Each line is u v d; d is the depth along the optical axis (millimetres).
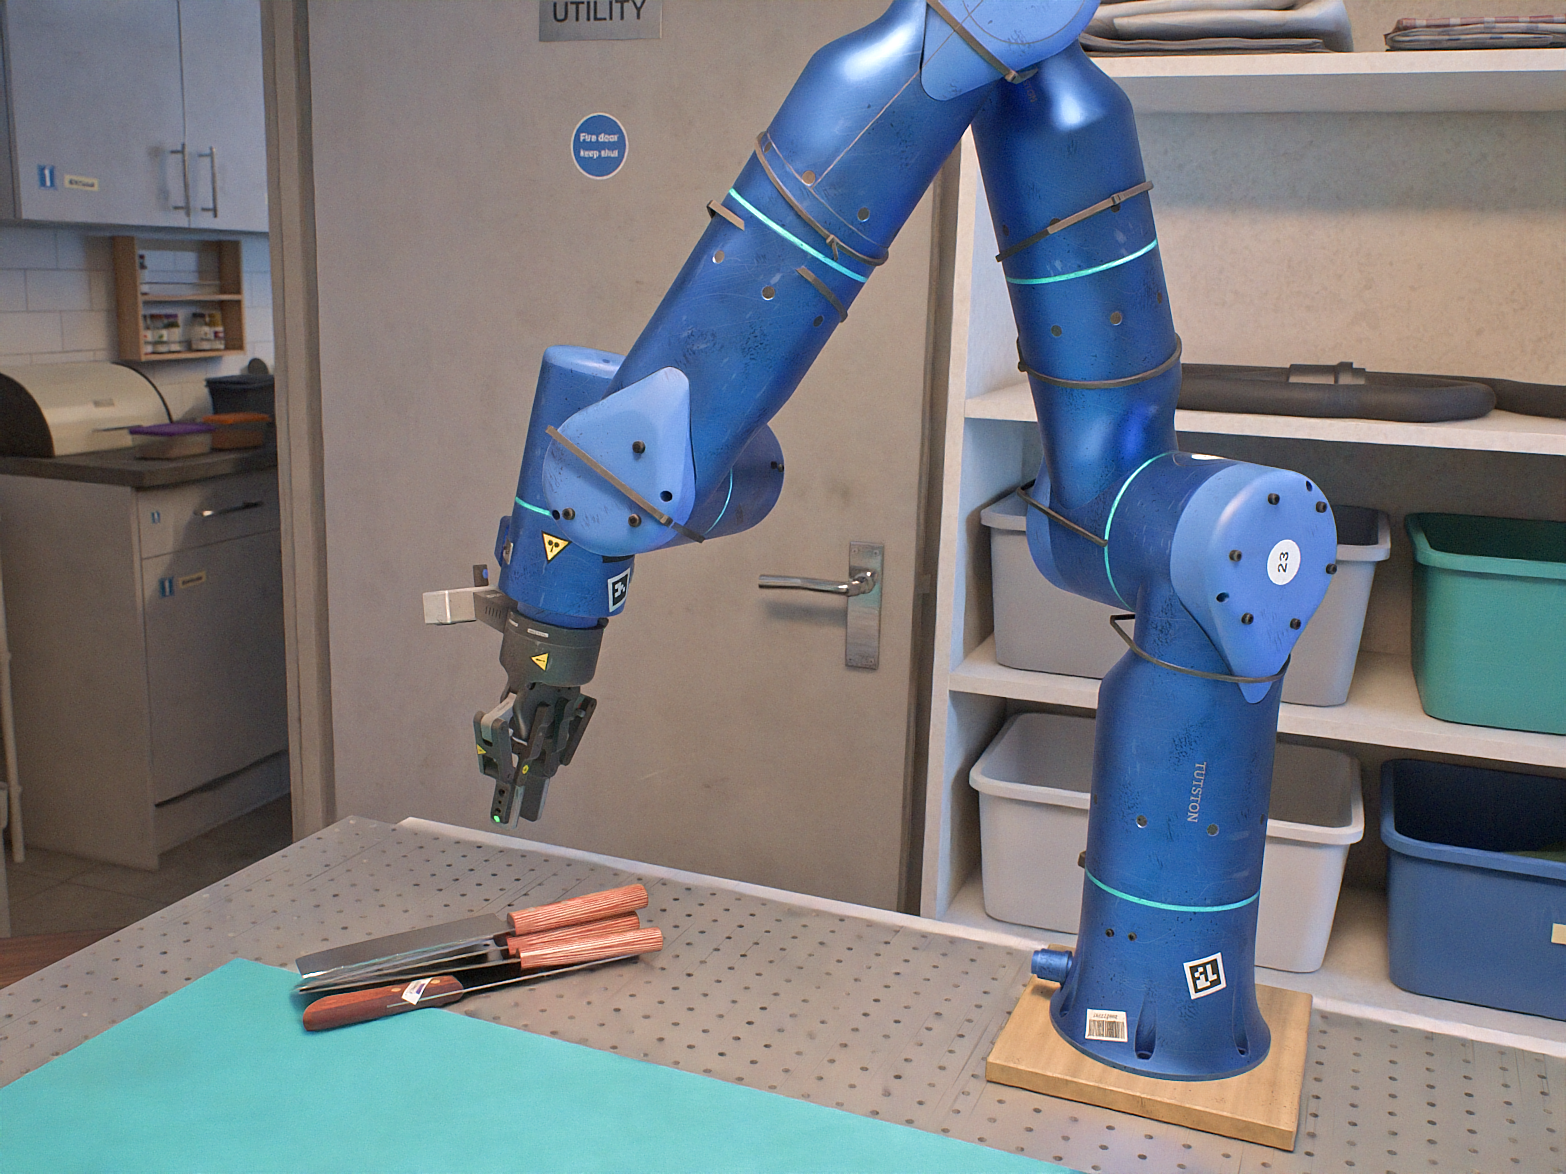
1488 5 1575
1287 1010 1138
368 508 1991
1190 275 1731
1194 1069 1033
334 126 1900
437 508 1952
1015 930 1642
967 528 1593
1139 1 1469
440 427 1928
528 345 1861
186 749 3403
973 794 1766
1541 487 1643
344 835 1473
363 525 1999
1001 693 1566
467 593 1166
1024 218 968
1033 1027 1101
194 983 1163
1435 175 1623
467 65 1819
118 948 1220
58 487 3231
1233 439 1748
